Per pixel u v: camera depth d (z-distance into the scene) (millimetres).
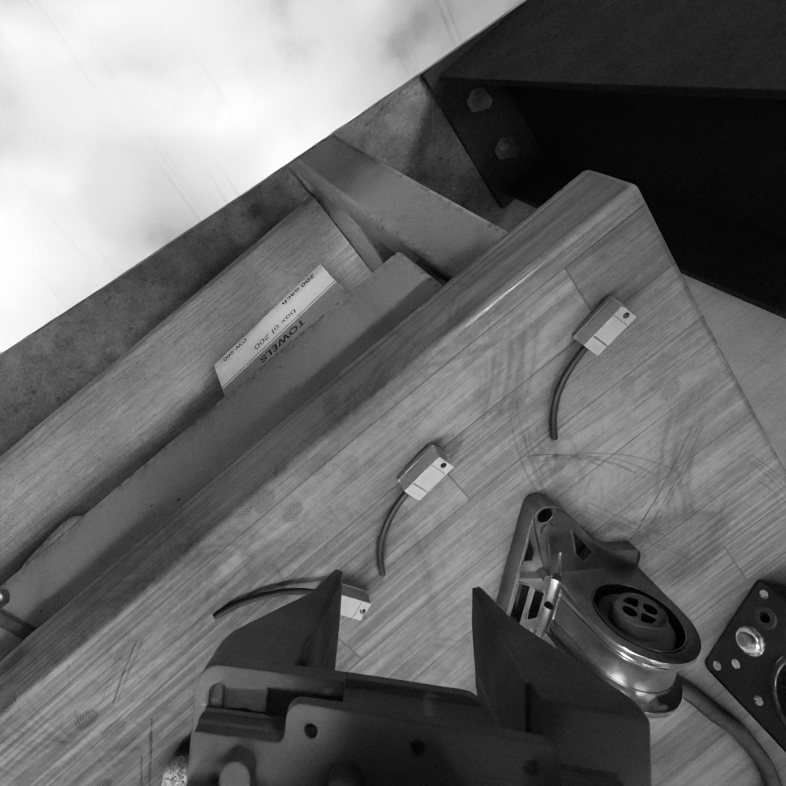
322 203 1118
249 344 1116
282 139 330
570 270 358
